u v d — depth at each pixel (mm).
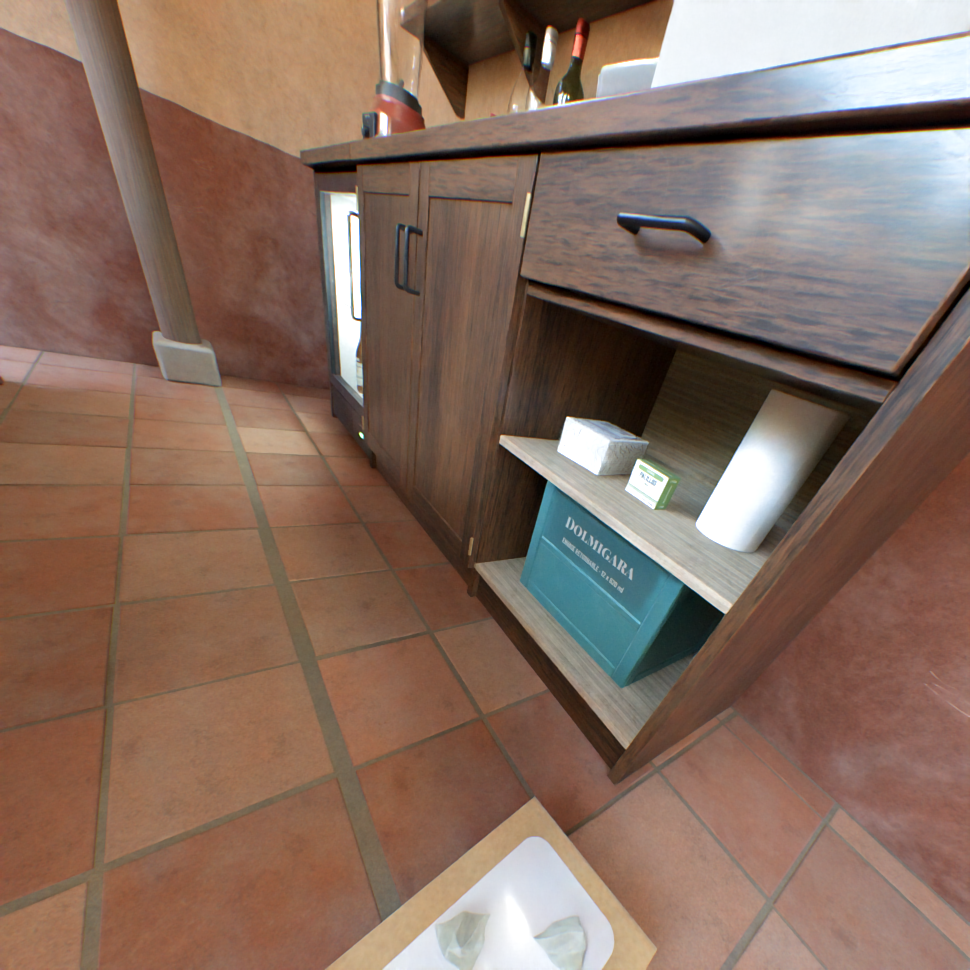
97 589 793
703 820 756
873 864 780
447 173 747
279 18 1452
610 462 778
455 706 805
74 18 1173
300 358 2109
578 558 816
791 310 368
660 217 409
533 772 738
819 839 791
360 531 1214
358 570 1063
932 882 769
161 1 1313
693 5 402
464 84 1348
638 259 478
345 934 495
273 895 505
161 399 1567
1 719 575
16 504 916
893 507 556
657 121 414
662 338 567
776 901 672
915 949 672
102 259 1566
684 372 942
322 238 1486
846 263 331
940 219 286
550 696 896
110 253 1568
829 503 392
